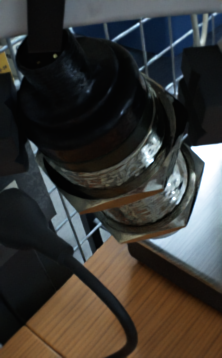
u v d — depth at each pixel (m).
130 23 0.709
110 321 0.338
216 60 0.084
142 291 0.354
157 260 0.335
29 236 0.228
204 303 0.335
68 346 0.327
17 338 0.338
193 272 0.294
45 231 0.228
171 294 0.347
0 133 0.076
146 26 0.688
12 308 0.375
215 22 0.758
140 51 0.744
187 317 0.328
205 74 0.082
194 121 0.089
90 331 0.334
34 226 0.230
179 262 0.301
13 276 0.352
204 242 0.308
